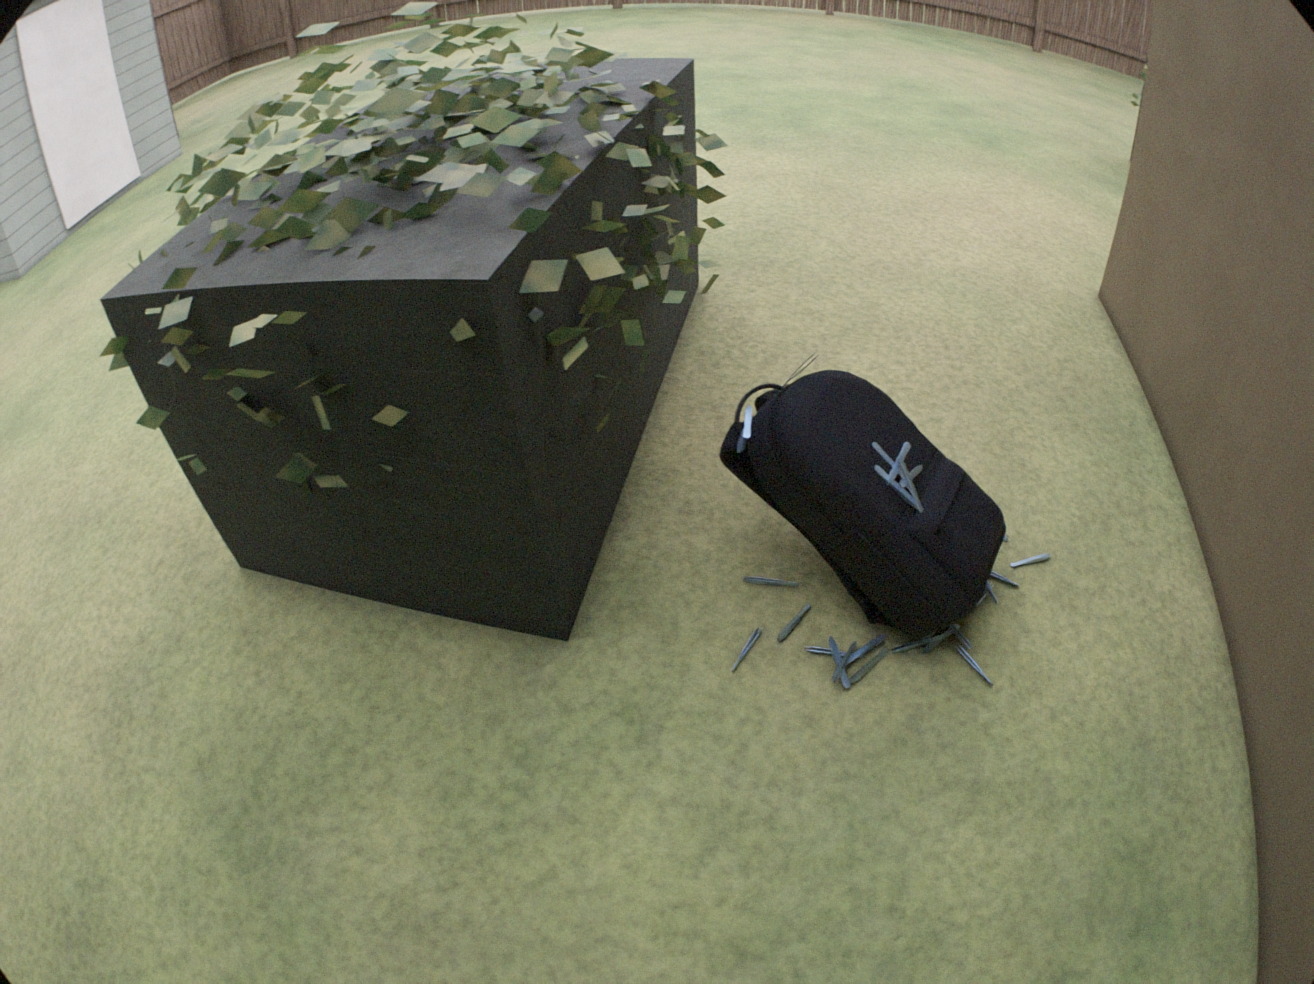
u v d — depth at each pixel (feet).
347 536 3.645
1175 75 3.940
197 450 3.444
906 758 3.282
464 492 3.150
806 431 3.415
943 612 3.399
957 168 8.784
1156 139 4.570
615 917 2.819
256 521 3.796
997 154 9.427
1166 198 4.555
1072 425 4.934
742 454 3.869
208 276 2.658
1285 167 2.684
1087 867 2.731
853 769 3.268
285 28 23.459
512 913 2.829
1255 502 3.344
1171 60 3.940
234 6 22.711
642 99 3.907
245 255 2.754
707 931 2.759
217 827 3.020
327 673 3.725
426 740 3.451
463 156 3.063
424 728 3.499
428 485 3.173
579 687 3.661
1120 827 2.840
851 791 3.189
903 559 3.369
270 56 24.820
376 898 2.844
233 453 3.373
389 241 2.632
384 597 4.012
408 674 3.726
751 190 7.962
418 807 3.191
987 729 3.342
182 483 4.894
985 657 3.640
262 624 3.957
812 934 2.713
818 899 2.829
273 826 3.062
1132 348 5.485
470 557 3.500
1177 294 4.523
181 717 3.475
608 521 4.384
